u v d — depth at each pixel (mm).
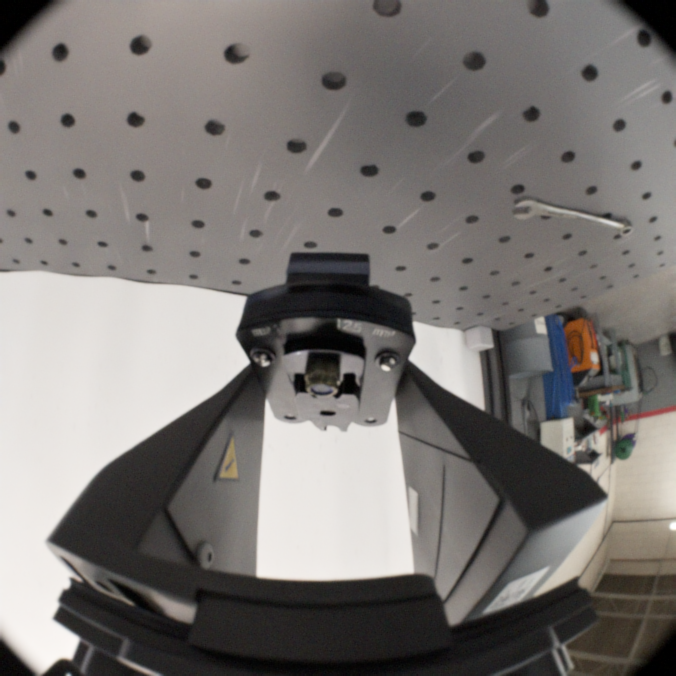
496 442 51
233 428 68
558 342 1988
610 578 2996
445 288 351
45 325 230
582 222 193
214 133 136
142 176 158
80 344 252
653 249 195
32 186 117
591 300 2075
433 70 96
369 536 354
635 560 2735
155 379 289
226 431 64
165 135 126
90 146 112
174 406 290
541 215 203
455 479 54
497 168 158
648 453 3442
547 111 102
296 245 261
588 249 231
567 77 74
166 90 96
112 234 206
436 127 134
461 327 505
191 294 327
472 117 122
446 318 459
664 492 2772
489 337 499
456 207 205
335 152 158
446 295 372
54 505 188
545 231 218
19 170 96
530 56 72
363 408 105
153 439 52
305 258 83
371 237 251
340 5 64
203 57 83
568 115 98
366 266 80
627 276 269
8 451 169
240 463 72
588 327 2137
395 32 77
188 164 153
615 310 2268
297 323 69
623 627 1408
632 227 166
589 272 278
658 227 159
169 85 93
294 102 120
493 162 154
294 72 101
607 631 1588
